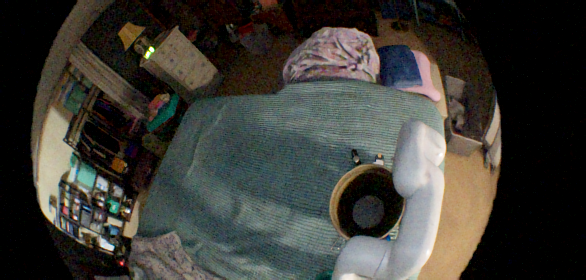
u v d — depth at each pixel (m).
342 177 0.599
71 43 1.090
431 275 0.671
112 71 2.139
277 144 1.057
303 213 0.816
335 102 0.988
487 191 0.552
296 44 2.490
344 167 0.823
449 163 0.986
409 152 0.272
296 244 0.766
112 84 2.186
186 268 0.910
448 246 0.702
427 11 1.321
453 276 0.438
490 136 0.503
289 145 1.017
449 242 0.714
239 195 1.008
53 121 1.580
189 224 1.103
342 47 1.021
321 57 1.110
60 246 0.558
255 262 0.789
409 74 0.843
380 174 0.579
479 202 0.614
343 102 0.961
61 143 1.822
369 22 1.747
